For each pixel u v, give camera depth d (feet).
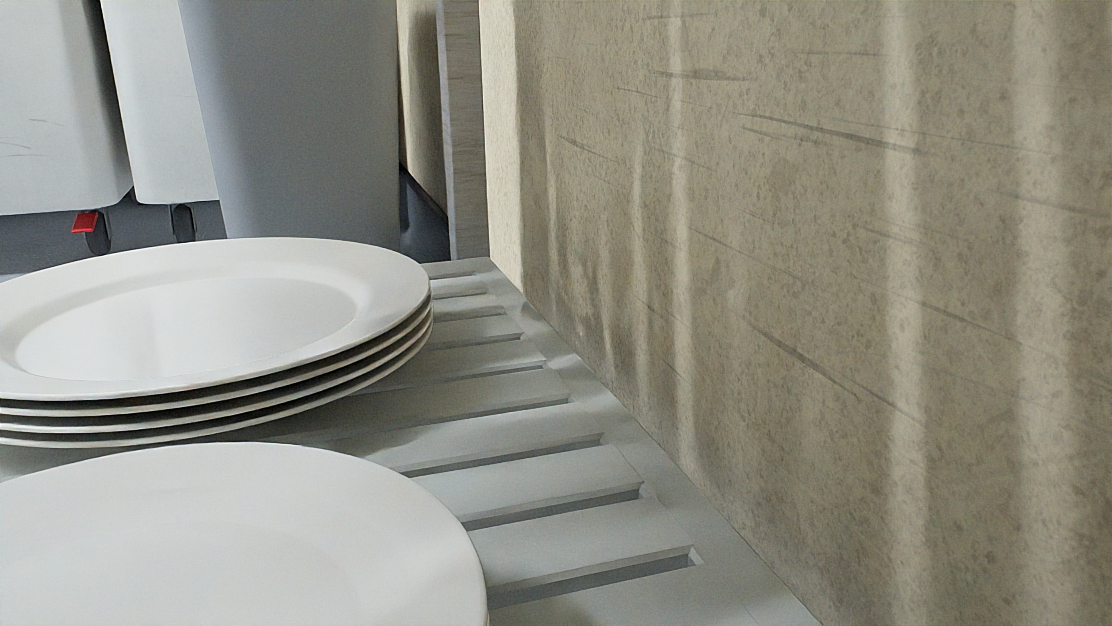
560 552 1.010
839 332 1.005
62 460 1.243
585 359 1.959
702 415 1.393
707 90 1.248
